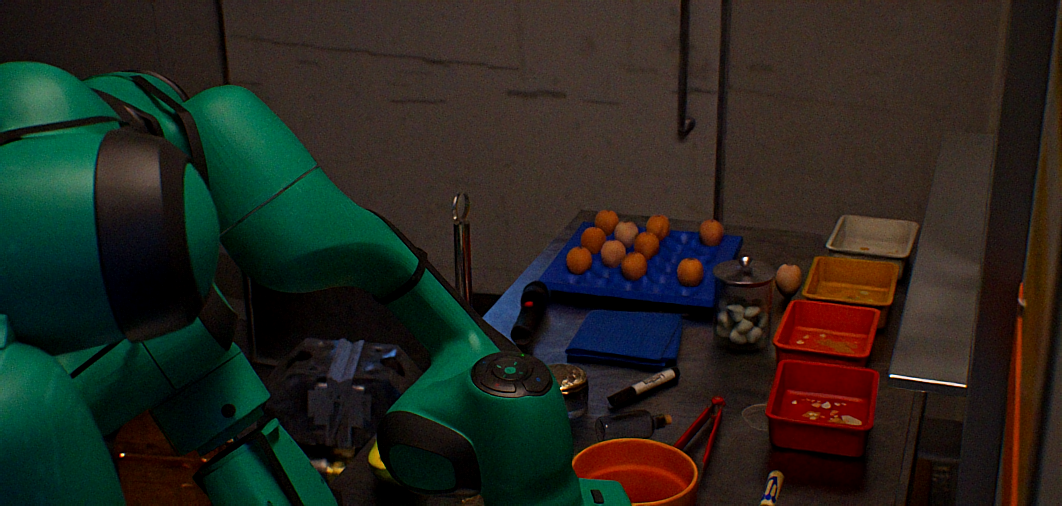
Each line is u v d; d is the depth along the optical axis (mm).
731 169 3445
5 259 626
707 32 3280
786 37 3283
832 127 3321
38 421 603
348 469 1762
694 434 1816
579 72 3425
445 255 3740
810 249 2460
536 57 3450
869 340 1984
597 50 3389
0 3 4024
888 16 3187
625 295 2229
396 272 1261
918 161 3280
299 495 1151
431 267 1285
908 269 2366
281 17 3656
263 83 3745
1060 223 363
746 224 3482
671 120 3387
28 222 629
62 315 642
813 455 1778
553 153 3526
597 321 2151
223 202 1160
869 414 1776
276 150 1168
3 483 593
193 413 1113
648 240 2356
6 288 629
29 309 636
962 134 1564
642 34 3336
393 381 2816
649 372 2009
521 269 3675
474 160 3610
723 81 3308
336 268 1198
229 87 1183
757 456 1778
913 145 3271
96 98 759
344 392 2803
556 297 2273
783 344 1976
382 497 1697
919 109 3237
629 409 1903
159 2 3840
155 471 2878
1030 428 399
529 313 2138
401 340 3884
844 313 2103
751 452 1788
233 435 1128
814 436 1771
